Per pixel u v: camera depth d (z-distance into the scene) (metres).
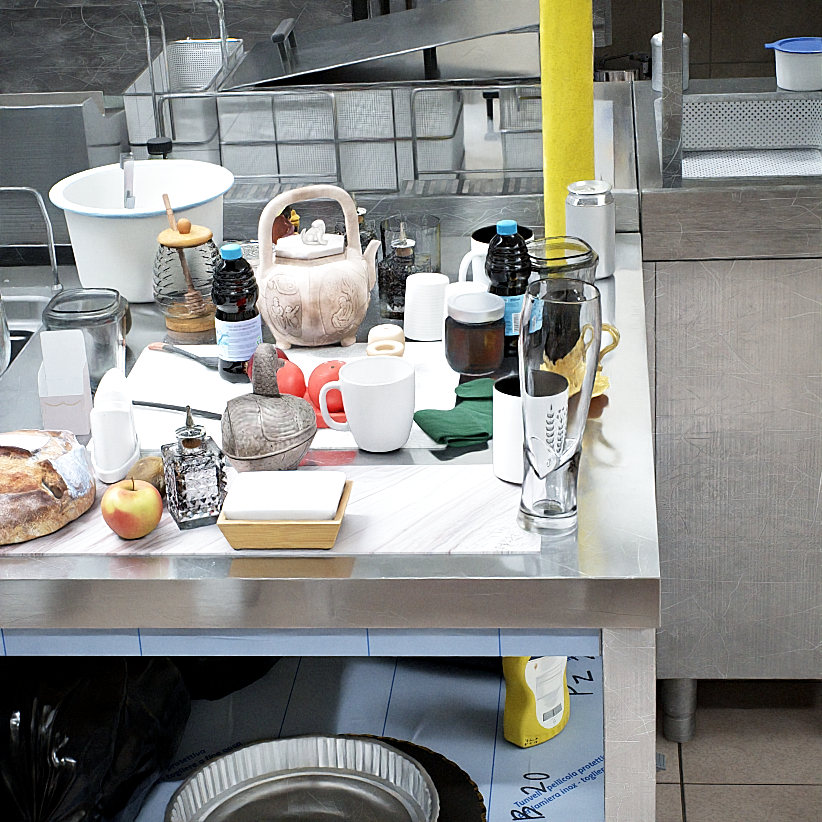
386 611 1.871
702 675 3.073
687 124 3.491
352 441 2.151
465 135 3.300
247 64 3.086
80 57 4.864
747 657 3.052
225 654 1.923
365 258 2.444
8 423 2.256
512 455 2.011
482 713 2.422
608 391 2.251
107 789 2.163
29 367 2.418
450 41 2.891
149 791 2.301
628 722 1.902
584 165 2.676
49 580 1.891
